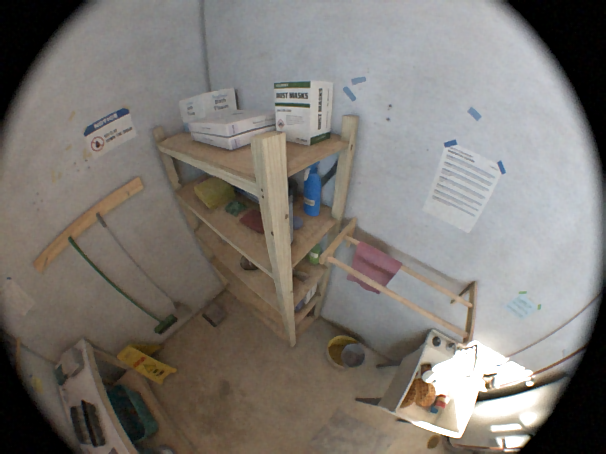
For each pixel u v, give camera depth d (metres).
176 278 1.423
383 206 0.702
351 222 0.808
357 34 0.345
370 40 0.339
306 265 1.102
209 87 0.916
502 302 0.446
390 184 0.627
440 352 0.736
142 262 1.088
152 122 0.763
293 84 0.418
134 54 0.420
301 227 0.788
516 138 0.219
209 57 0.742
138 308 1.151
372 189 0.693
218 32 0.581
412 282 0.797
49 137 0.259
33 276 0.306
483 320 0.553
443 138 0.403
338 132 0.642
